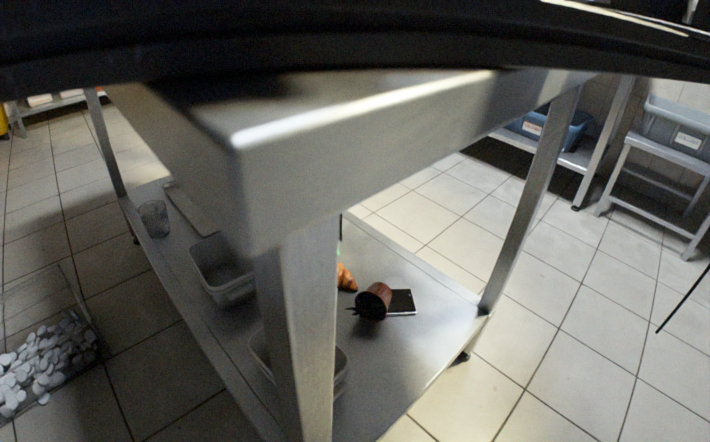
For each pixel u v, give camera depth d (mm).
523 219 680
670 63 224
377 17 148
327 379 272
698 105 1491
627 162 1895
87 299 1067
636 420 772
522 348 1005
